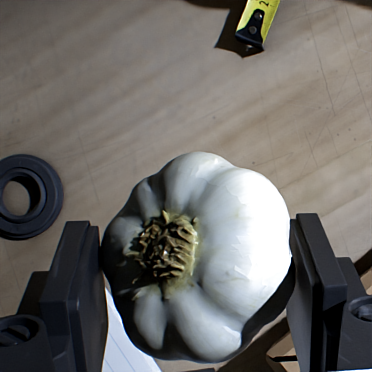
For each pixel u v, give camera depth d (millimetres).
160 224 156
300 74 367
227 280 148
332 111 367
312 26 368
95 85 365
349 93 367
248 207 152
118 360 351
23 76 365
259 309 152
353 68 368
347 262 169
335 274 146
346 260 170
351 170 367
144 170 365
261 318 154
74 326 134
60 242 151
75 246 150
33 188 364
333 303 144
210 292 149
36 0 366
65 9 366
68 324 133
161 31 366
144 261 154
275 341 365
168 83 366
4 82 365
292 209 366
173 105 366
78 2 366
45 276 153
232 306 149
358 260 366
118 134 365
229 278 148
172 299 151
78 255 147
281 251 155
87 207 364
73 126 365
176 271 151
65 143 365
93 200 364
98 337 158
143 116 366
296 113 367
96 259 160
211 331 150
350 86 368
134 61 366
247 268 149
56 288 134
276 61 367
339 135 367
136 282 156
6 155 364
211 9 367
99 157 365
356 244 366
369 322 135
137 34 366
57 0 366
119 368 351
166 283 152
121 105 365
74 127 365
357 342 128
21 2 366
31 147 364
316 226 167
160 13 367
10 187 364
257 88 367
